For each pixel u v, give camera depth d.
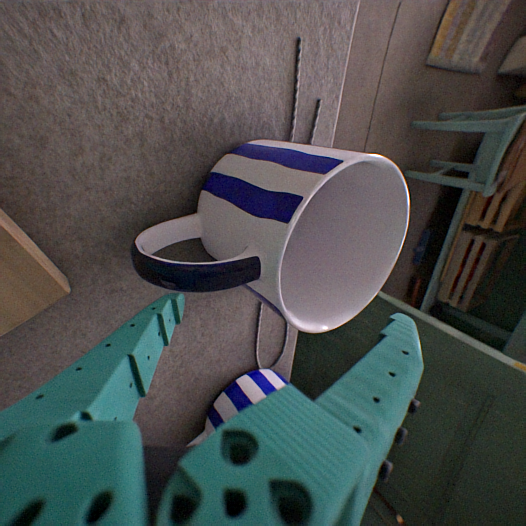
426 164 1.751
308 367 1.521
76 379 0.076
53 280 0.146
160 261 0.124
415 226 1.948
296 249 0.228
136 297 0.192
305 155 0.139
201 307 0.223
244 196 0.146
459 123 1.358
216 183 0.167
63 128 0.140
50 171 0.143
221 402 0.258
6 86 0.127
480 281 2.152
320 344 1.425
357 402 0.068
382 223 0.178
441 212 2.069
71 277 0.166
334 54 0.204
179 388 0.242
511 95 1.943
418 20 1.303
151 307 0.106
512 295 2.206
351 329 1.246
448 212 2.126
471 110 1.788
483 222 1.819
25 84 0.129
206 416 0.274
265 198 0.135
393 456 1.189
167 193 0.178
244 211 0.143
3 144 0.132
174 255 0.195
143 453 0.053
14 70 0.127
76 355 0.185
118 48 0.140
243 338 0.261
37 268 0.140
